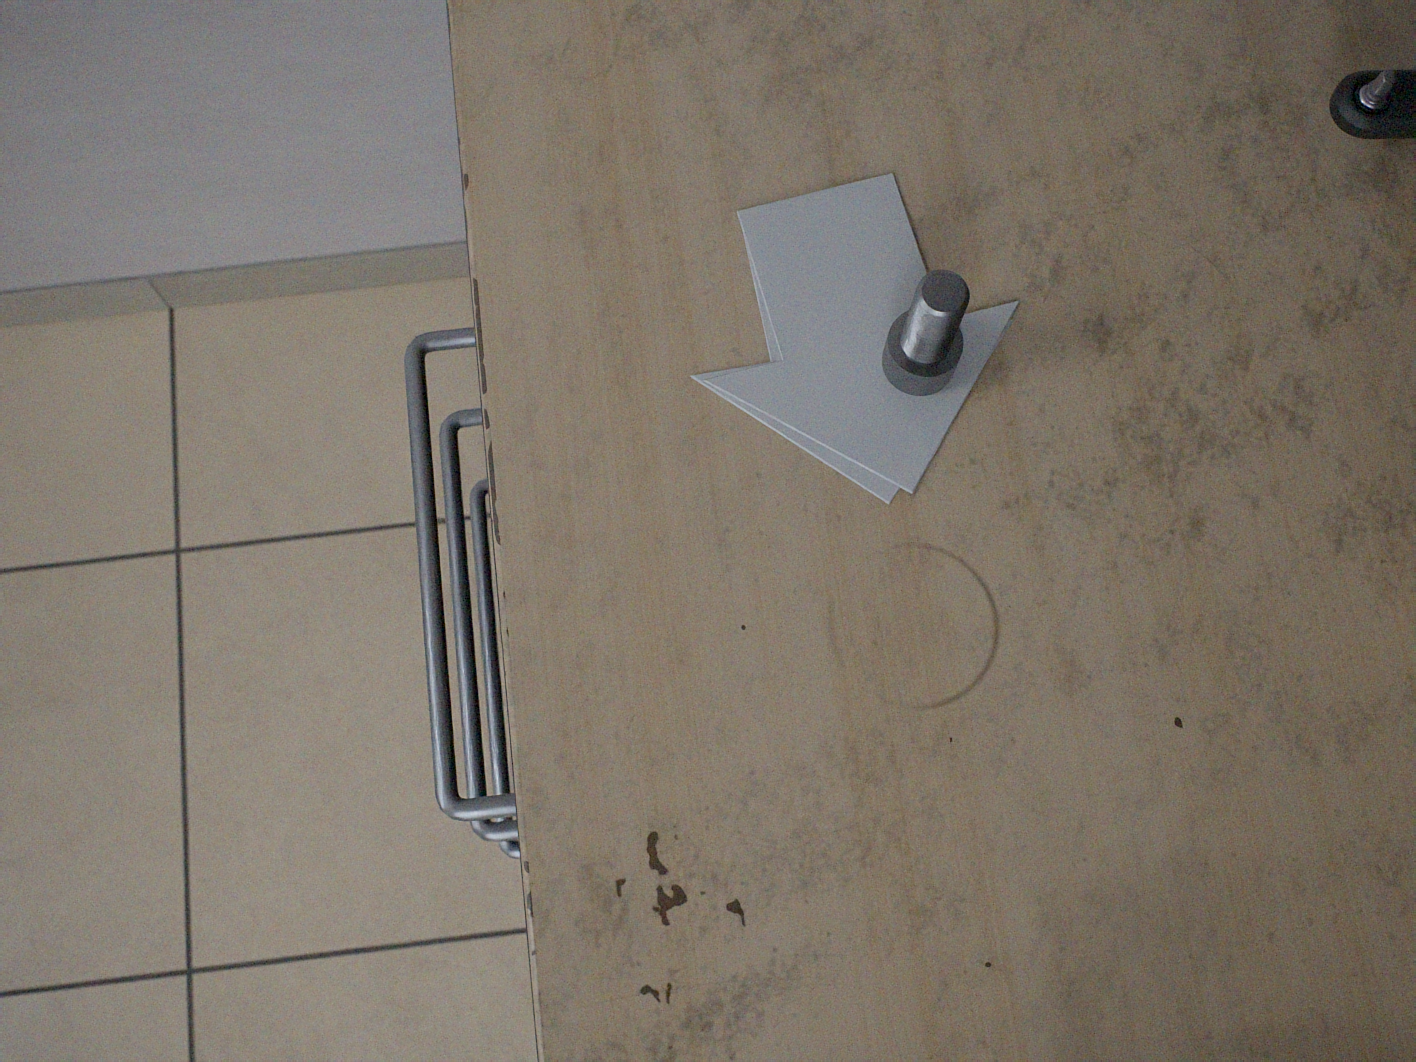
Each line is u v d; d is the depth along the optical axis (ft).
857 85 2.143
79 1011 4.573
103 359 5.153
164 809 4.737
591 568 1.951
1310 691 1.903
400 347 5.160
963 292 1.815
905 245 2.067
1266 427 1.999
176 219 4.675
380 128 4.330
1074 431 1.999
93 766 4.775
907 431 1.993
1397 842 1.852
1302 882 1.839
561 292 2.058
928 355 1.918
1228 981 1.808
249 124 4.234
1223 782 1.872
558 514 1.971
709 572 1.949
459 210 4.828
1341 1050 1.786
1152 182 2.099
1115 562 1.950
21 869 4.689
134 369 5.143
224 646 4.879
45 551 4.968
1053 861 1.847
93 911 4.653
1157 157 2.109
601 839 1.857
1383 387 2.014
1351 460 1.986
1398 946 1.818
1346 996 1.803
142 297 5.094
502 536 1.964
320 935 4.630
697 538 1.962
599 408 2.011
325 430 5.079
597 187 2.101
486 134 2.124
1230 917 1.828
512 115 2.132
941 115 2.129
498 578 1.951
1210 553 1.953
